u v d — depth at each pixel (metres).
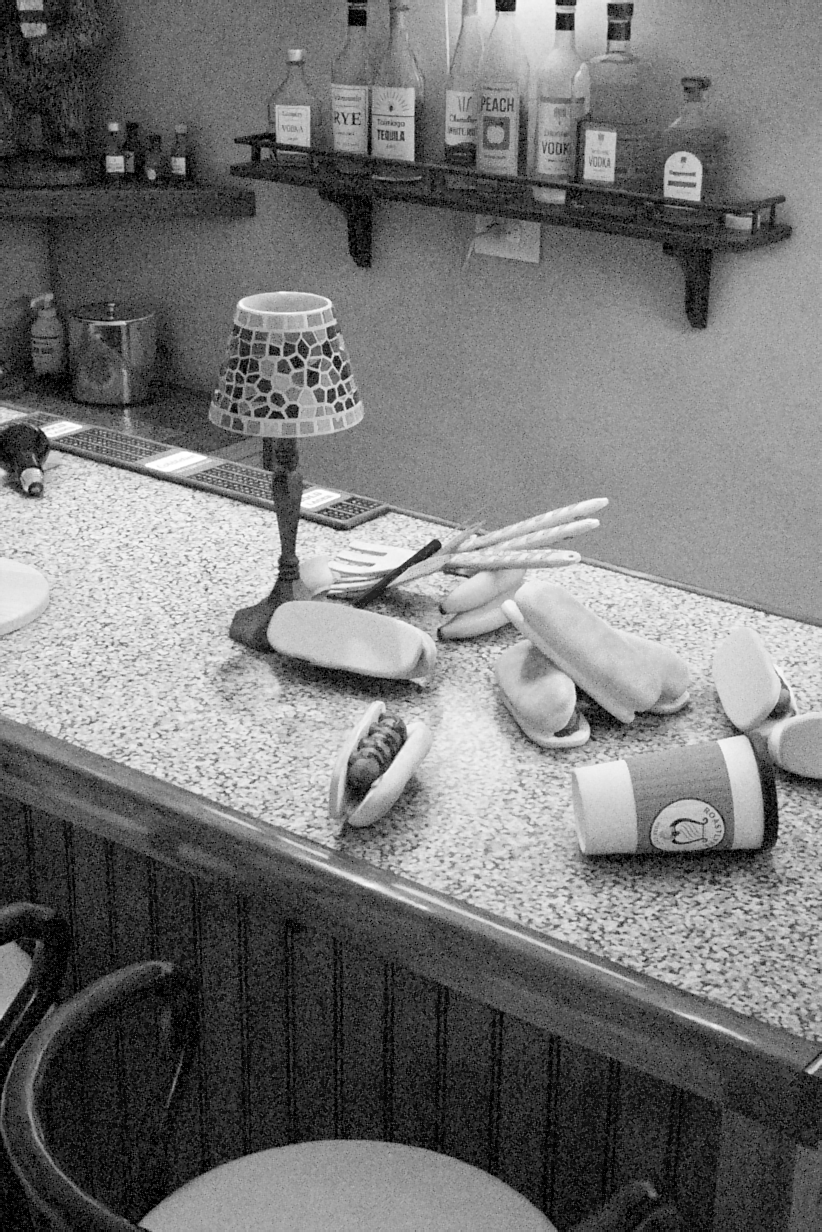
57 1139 2.184
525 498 3.311
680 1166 1.614
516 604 1.721
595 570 2.088
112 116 3.645
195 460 2.392
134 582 2.042
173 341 3.722
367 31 3.225
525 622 1.720
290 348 1.766
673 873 1.493
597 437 3.183
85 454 2.423
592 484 3.217
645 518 3.172
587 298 3.114
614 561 3.236
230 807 1.577
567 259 3.116
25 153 3.623
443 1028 1.742
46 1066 1.376
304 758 1.668
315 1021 1.847
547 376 3.208
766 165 2.854
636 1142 1.637
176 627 1.931
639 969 1.369
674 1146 1.612
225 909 1.880
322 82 3.315
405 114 3.095
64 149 3.521
